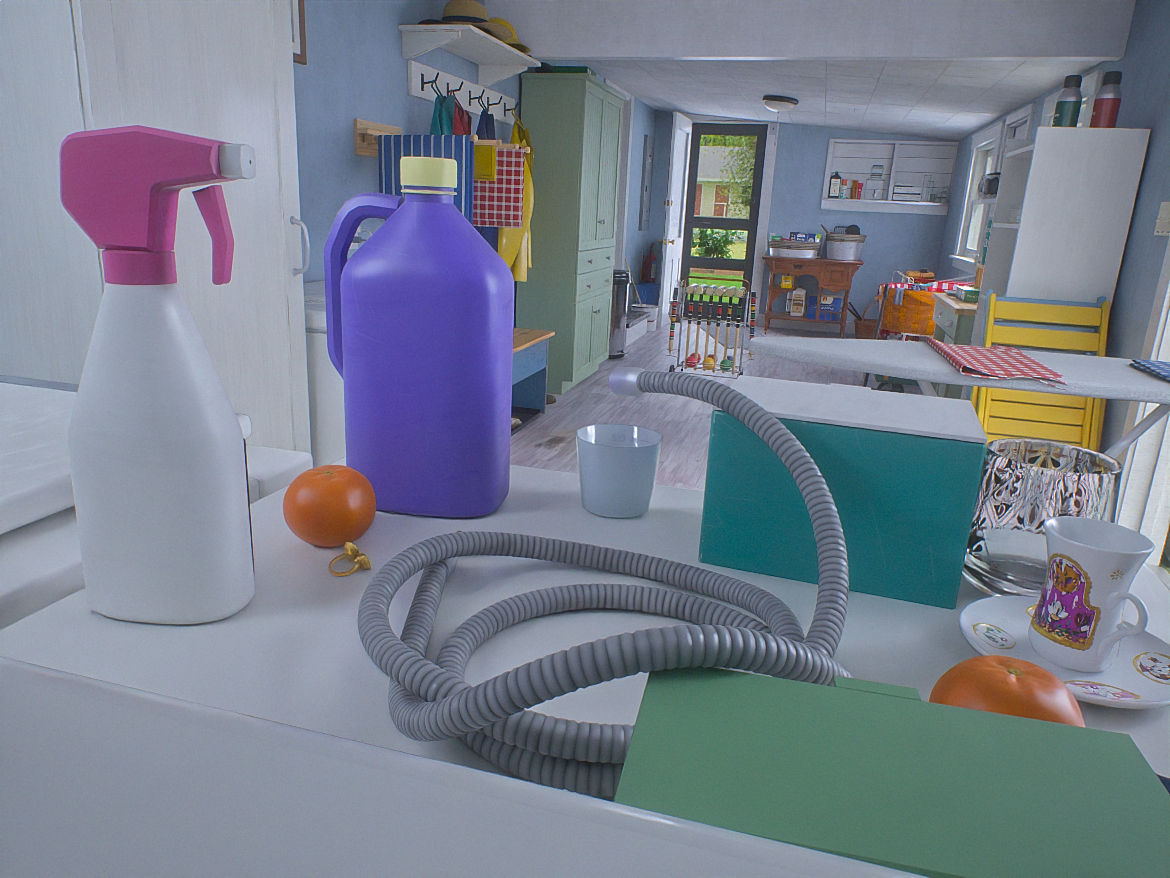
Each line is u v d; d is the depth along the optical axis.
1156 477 2.865
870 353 1.747
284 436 2.143
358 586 0.527
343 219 0.626
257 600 0.503
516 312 5.084
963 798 0.246
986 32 3.598
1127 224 3.137
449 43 3.629
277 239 2.019
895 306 5.384
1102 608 0.442
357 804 0.094
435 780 0.098
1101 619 0.443
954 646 0.488
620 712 0.409
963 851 0.226
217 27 1.742
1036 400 3.203
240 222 1.883
